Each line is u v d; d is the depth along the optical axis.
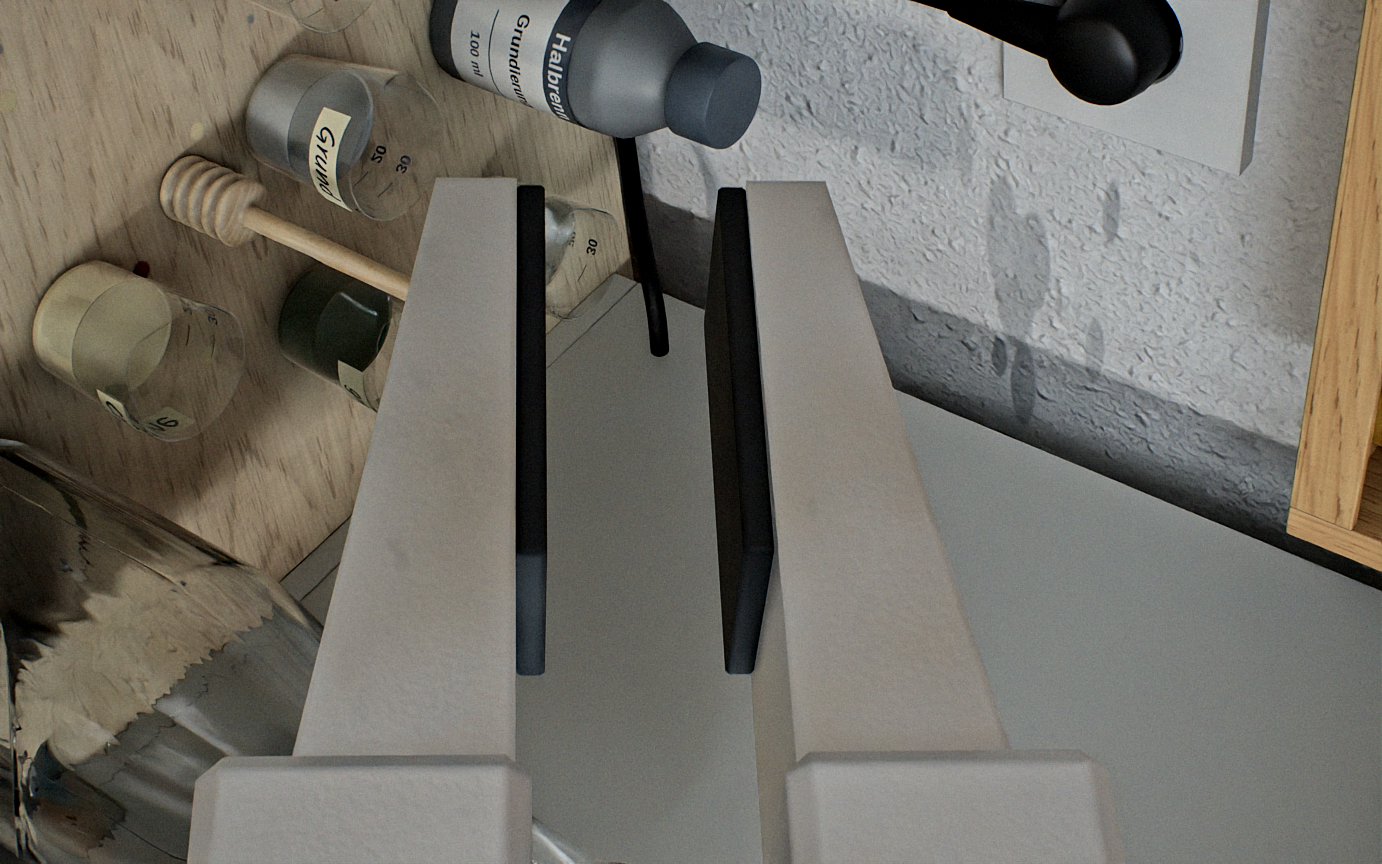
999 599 0.717
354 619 0.134
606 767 0.683
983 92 0.740
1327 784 0.654
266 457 0.720
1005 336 0.811
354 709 0.130
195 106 0.634
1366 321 0.595
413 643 0.133
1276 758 0.663
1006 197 0.765
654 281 0.795
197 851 0.121
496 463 0.142
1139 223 0.735
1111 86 0.661
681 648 0.714
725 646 0.153
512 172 0.773
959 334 0.826
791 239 0.156
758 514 0.142
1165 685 0.686
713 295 0.163
